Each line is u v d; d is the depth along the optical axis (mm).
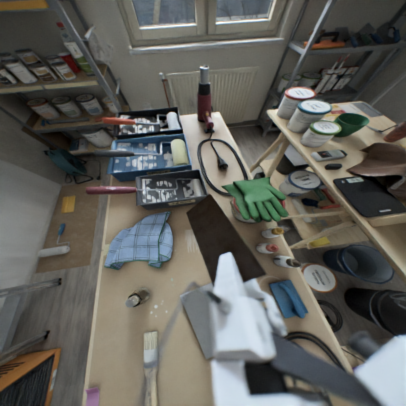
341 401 289
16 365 769
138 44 1145
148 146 636
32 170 1291
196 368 317
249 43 1160
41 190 1330
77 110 1372
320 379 76
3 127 1147
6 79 969
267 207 379
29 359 812
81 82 1017
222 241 192
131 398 297
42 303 1022
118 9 955
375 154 601
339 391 70
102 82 1032
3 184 1068
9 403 642
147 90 1408
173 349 333
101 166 1678
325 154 629
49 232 1283
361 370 70
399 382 63
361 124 678
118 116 707
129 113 729
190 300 372
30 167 1280
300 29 1138
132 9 971
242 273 155
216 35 1155
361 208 504
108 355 330
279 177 1194
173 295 385
